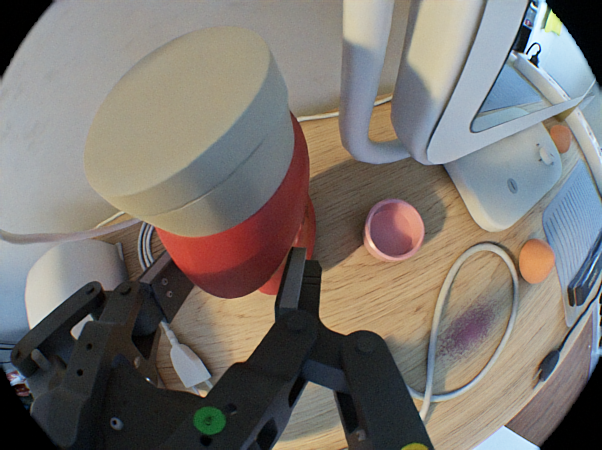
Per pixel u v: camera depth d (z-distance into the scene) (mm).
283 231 74
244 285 79
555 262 170
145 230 226
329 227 214
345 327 190
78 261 159
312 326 61
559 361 128
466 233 199
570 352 578
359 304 194
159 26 99
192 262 68
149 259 217
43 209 164
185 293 97
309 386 178
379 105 245
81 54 78
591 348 483
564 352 130
